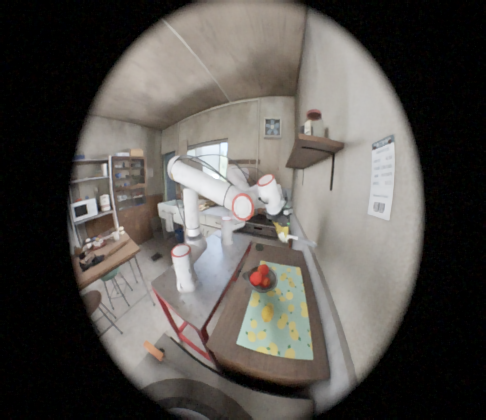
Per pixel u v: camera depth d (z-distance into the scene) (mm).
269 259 701
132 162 1688
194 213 586
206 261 788
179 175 385
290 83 1077
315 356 196
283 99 1382
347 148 268
